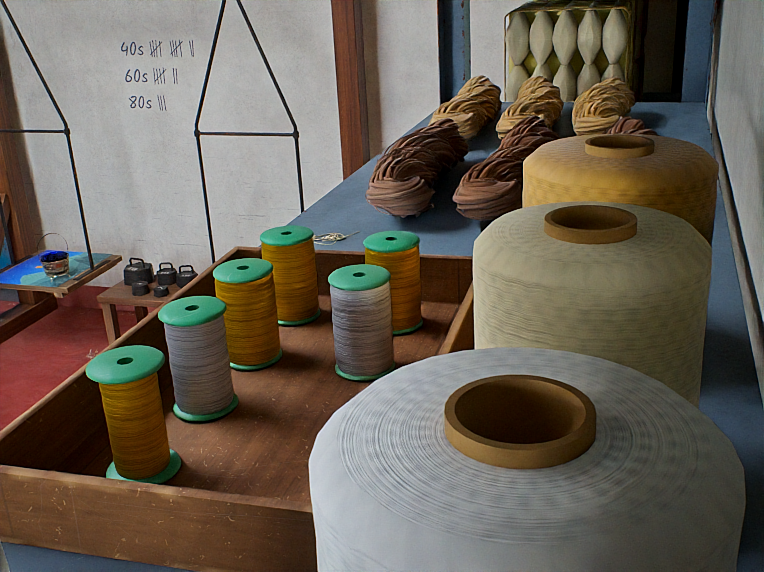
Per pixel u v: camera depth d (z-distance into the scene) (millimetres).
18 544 446
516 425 276
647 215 438
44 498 428
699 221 537
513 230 426
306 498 462
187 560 417
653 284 374
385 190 883
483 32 3228
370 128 3497
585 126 1147
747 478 467
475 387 267
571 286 376
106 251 4115
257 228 3823
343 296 562
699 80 1467
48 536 437
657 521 211
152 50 3660
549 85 1377
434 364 296
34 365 3691
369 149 3426
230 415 549
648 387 273
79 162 3977
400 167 917
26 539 442
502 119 1207
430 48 3308
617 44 1631
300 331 664
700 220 538
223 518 401
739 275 878
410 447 248
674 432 248
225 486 476
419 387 281
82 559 432
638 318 377
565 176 536
